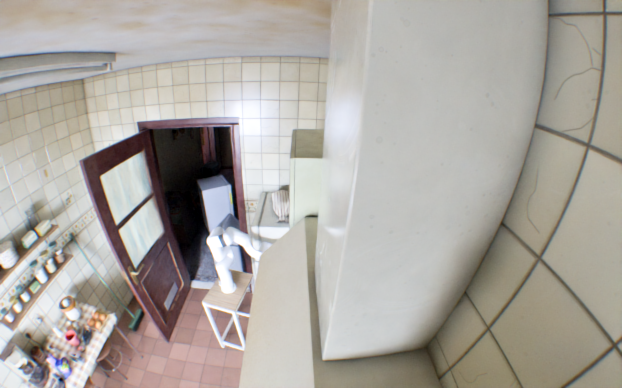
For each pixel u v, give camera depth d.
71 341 1.004
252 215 2.244
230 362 1.883
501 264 0.275
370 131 0.218
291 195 0.905
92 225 1.814
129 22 0.438
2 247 0.720
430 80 0.197
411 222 0.268
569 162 0.172
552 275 0.185
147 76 1.612
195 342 2.019
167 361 1.754
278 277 0.760
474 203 0.262
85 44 0.508
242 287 1.849
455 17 0.169
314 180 0.879
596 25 0.097
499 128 0.220
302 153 0.888
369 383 0.370
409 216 0.264
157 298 1.901
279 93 1.774
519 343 0.207
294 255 0.782
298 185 0.885
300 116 1.862
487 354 0.260
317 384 0.371
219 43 0.987
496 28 0.171
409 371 0.387
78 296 1.483
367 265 0.294
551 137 0.196
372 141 0.223
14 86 0.667
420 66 0.192
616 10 0.066
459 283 0.332
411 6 0.167
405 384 0.361
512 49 0.180
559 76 0.170
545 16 0.156
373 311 0.343
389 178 0.241
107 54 0.741
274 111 1.833
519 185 0.253
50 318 1.077
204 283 2.784
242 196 2.144
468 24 0.172
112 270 2.061
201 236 3.668
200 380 1.657
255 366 0.519
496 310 0.267
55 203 1.342
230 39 0.903
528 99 0.204
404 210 0.260
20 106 0.885
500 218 0.278
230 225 2.698
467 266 0.315
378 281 0.310
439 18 0.171
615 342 0.077
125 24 0.445
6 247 0.736
